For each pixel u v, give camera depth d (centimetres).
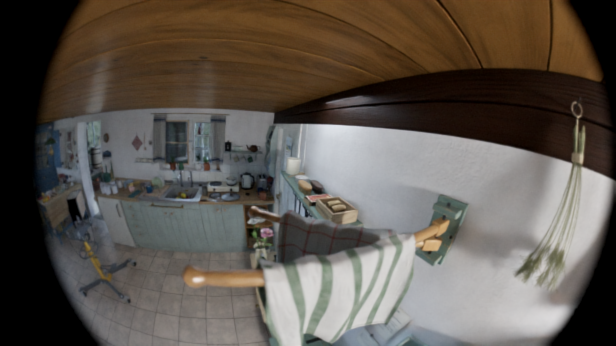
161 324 46.5
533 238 9.9
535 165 11.8
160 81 45.5
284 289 12.7
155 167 161.5
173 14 12.4
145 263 100.8
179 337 46.3
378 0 14.4
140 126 138.3
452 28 14.6
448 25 14.4
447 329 18.2
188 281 9.3
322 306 15.9
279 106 149.1
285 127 150.4
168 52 24.4
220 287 127.5
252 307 115.8
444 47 20.3
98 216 95.7
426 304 26.6
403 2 13.4
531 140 12.9
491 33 10.7
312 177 93.1
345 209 55.3
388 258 18.7
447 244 25.3
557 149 7.7
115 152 116.7
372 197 50.2
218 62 38.4
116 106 76.1
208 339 61.1
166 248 142.0
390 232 28.0
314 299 15.6
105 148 102.7
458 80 26.0
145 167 152.2
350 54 33.5
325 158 79.3
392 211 42.5
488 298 13.7
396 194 41.7
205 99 108.6
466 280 20.1
